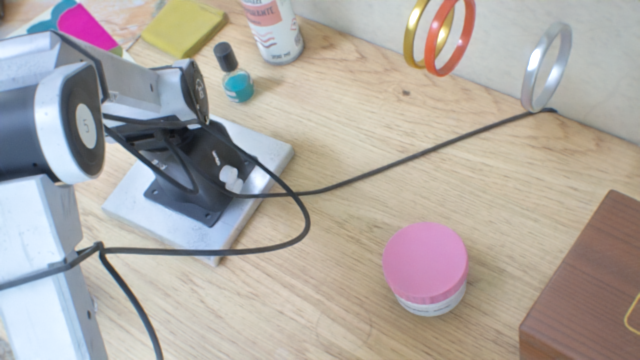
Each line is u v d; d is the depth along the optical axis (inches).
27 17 42.65
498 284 29.91
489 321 29.25
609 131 32.30
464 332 29.22
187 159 29.79
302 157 34.64
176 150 29.79
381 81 35.92
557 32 25.03
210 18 39.39
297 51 37.26
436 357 28.95
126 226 34.59
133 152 22.40
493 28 31.59
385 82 35.85
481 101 34.30
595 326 25.43
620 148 31.83
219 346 30.85
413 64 27.71
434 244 29.01
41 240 18.54
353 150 34.30
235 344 30.76
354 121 35.08
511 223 31.09
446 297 28.43
